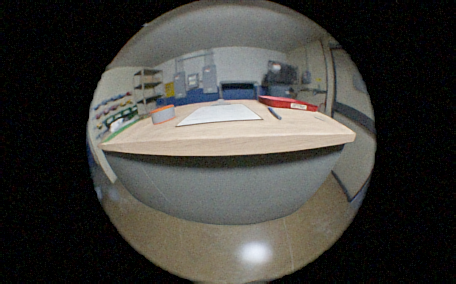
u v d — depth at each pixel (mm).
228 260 326
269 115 274
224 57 1932
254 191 309
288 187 314
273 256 301
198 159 235
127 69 818
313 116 301
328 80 794
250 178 271
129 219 365
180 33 756
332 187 713
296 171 268
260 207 396
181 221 650
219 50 1814
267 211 442
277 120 230
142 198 512
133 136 201
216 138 161
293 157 236
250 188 298
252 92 2429
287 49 1428
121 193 631
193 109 447
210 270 204
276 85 1681
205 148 171
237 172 257
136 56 688
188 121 240
